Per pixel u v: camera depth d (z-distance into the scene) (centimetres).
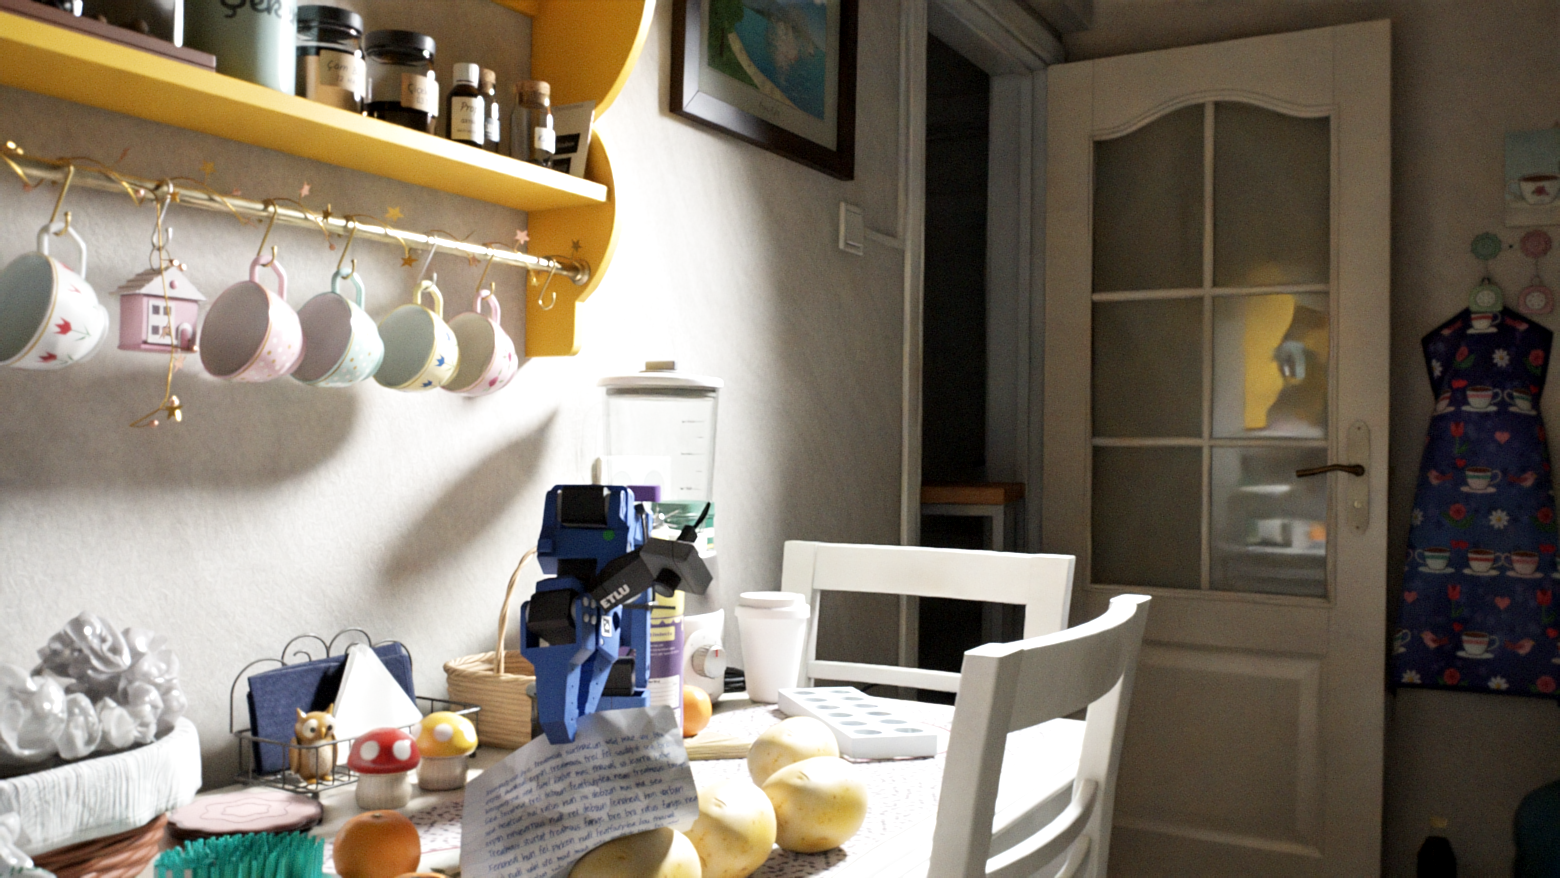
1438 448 277.2
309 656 122.2
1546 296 272.9
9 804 77.9
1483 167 281.1
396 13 136.7
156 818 90.5
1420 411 286.9
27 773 89.0
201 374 117.0
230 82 105.0
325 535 129.5
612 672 102.4
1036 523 321.6
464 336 138.3
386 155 125.3
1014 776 124.6
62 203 105.5
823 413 220.1
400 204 137.6
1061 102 315.0
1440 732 283.7
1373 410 277.2
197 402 116.7
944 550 183.7
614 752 80.3
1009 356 325.7
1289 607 285.7
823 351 219.9
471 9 146.4
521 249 154.3
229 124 113.5
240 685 120.9
